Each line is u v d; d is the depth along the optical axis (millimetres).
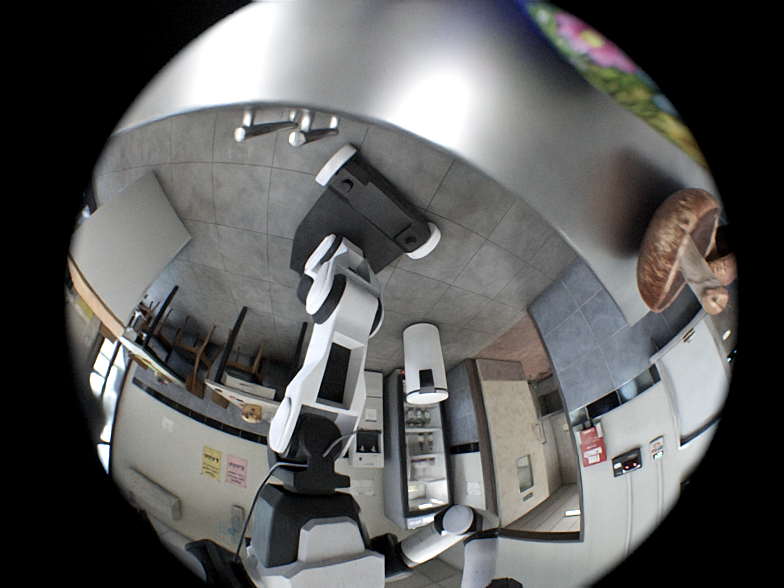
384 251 921
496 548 162
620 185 51
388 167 760
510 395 2091
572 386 1003
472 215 953
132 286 384
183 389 1351
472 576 113
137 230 375
